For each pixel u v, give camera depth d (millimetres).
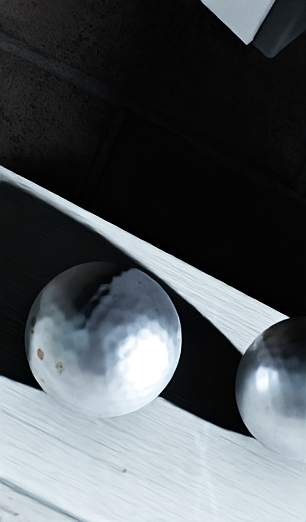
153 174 984
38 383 253
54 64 930
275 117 897
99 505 233
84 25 898
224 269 1036
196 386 274
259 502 253
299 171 926
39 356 231
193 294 301
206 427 265
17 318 266
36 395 250
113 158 987
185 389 272
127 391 229
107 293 228
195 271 309
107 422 253
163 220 1019
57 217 302
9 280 275
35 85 960
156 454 251
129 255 302
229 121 917
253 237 995
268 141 917
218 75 887
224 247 1016
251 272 1027
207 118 923
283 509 254
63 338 225
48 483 232
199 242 1023
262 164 936
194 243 1026
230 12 62
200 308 297
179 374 275
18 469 232
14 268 279
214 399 273
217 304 302
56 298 231
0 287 272
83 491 235
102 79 932
